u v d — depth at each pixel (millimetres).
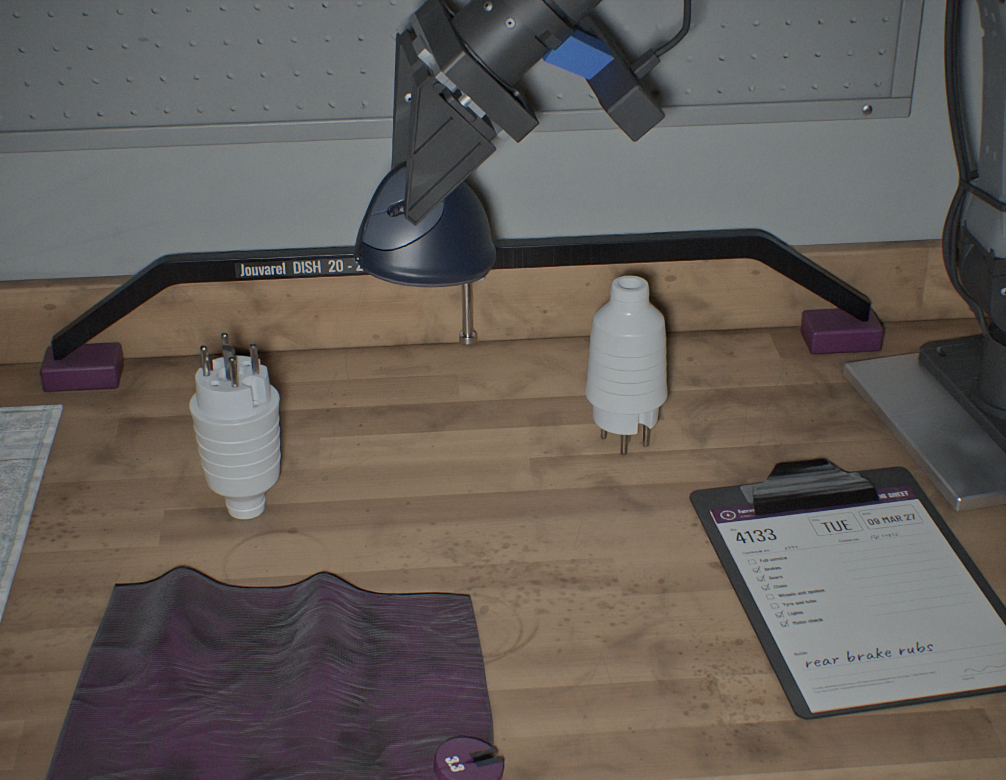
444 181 1046
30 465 1212
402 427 1261
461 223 1073
